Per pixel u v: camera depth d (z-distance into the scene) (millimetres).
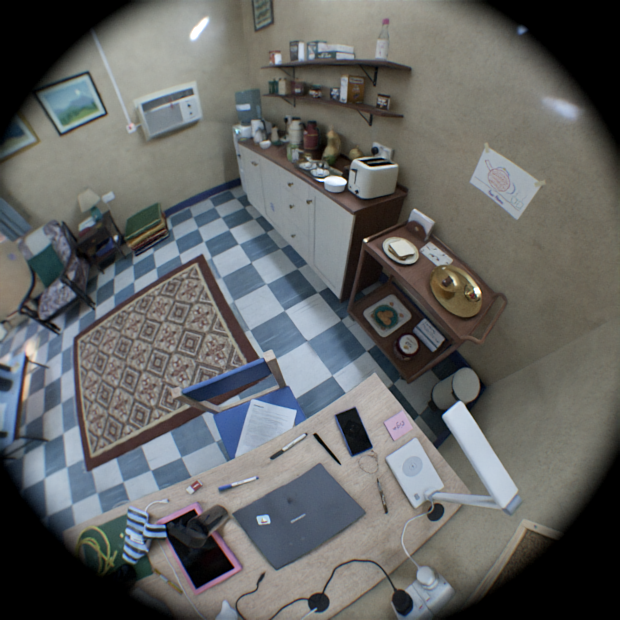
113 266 2108
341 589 323
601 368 364
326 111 1327
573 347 571
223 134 2210
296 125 1500
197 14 987
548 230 578
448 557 300
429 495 446
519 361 934
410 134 948
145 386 1372
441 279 987
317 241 1599
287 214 1781
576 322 570
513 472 403
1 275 1279
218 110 1922
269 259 2063
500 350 1056
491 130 582
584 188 389
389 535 418
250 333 1656
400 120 936
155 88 1329
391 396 694
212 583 312
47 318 1377
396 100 864
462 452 780
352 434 620
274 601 301
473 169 770
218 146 2302
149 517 414
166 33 994
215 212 2538
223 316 1729
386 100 843
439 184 992
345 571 357
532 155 497
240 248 2154
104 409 1213
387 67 718
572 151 371
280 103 1674
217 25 1138
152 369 1455
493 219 812
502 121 521
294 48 943
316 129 1362
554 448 339
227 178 2736
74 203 1556
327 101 1037
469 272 1028
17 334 1508
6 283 1359
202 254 2121
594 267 449
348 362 1531
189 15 965
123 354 1503
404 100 828
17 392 878
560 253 563
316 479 529
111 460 998
